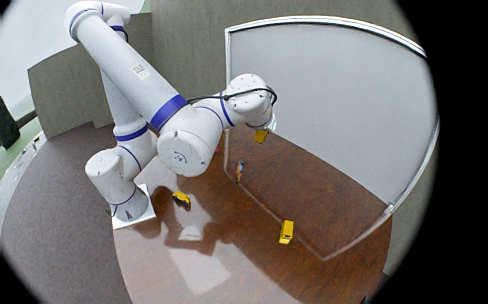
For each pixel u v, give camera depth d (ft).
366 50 0.808
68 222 2.888
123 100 1.425
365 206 1.014
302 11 1.669
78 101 11.561
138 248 1.202
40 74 6.626
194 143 0.652
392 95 0.594
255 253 1.135
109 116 11.476
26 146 8.507
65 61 8.503
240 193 1.989
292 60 2.381
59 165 5.938
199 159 0.683
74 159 6.660
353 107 1.482
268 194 1.897
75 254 1.901
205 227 1.530
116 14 0.939
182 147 0.679
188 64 6.770
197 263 1.095
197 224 1.574
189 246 1.295
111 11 0.855
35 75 6.092
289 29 2.059
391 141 0.749
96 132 10.301
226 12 3.439
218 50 4.583
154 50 11.123
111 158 1.333
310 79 2.181
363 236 0.622
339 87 1.647
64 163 6.188
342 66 1.425
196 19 4.807
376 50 0.603
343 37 1.119
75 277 1.138
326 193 1.622
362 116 1.334
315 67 1.968
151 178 2.349
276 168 2.385
